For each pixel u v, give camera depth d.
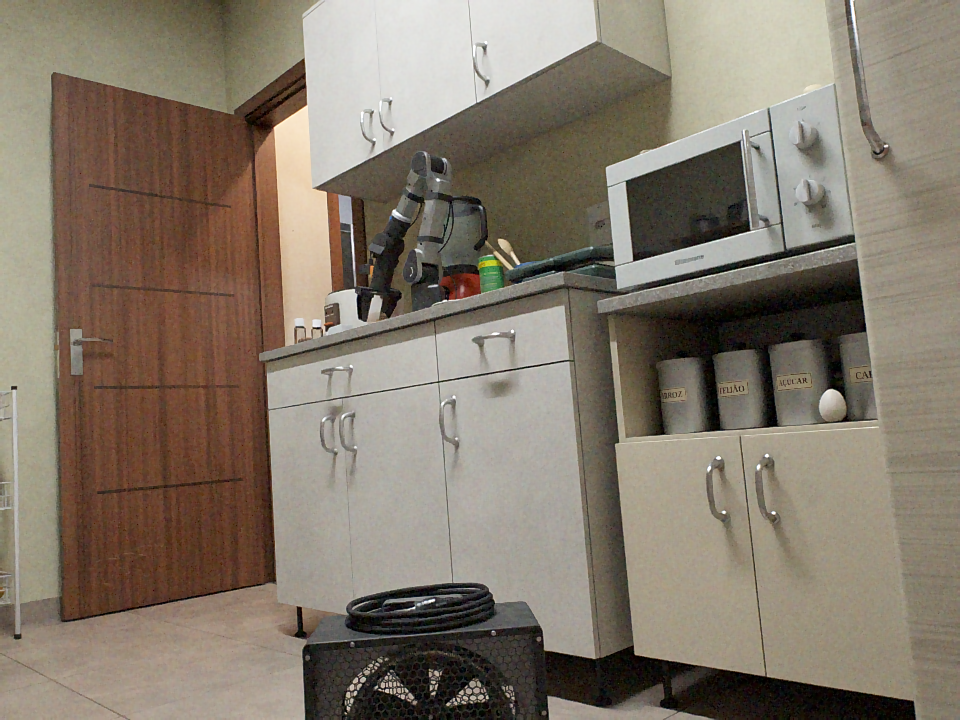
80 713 1.758
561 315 1.592
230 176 3.509
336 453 2.151
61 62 3.262
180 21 3.658
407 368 1.942
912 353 0.921
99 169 3.132
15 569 2.648
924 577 0.907
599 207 2.154
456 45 2.134
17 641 2.589
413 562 1.912
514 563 1.673
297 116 4.046
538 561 1.624
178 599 3.168
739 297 1.515
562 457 1.584
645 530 1.511
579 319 1.613
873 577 1.214
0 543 2.894
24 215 3.090
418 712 1.090
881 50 0.951
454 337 1.821
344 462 2.127
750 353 1.489
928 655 0.903
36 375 3.048
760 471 1.307
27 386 3.022
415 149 2.359
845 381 1.366
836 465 1.257
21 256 3.064
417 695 1.098
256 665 2.056
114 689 1.931
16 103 3.121
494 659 0.996
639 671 1.754
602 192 2.160
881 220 0.948
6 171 3.065
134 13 3.508
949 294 0.894
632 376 1.613
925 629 0.906
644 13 1.951
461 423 1.799
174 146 3.352
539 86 2.000
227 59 3.769
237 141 3.554
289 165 3.975
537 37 1.923
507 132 2.282
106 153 3.158
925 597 0.906
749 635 1.356
